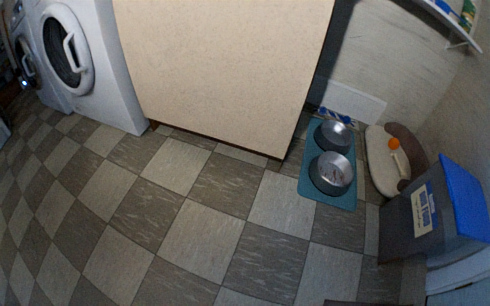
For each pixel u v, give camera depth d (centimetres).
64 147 73.3
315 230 59.6
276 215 62.5
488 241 16.0
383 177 68.1
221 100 52.5
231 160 75.4
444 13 24.1
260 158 77.0
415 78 64.7
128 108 65.2
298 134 87.1
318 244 56.5
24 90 124.8
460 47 35.2
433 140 68.0
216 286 47.3
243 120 55.6
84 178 64.2
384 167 71.1
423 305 35.7
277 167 74.8
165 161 73.0
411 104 76.0
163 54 45.4
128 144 77.1
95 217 55.2
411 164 71.4
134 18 37.4
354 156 80.8
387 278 46.9
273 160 76.8
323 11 25.9
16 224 42.0
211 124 61.8
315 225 60.7
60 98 76.0
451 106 53.2
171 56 45.3
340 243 56.6
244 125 57.1
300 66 36.9
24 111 95.2
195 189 66.6
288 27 31.1
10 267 27.7
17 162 62.6
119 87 56.5
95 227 52.9
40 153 69.2
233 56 40.5
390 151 78.7
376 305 40.5
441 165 34.1
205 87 50.6
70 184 61.4
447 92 55.9
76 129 81.7
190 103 57.5
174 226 57.6
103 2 32.5
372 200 67.3
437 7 24.6
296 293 46.7
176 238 55.3
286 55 36.1
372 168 71.9
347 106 95.9
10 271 26.4
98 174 66.3
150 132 82.2
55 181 60.9
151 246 52.6
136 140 78.8
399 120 87.0
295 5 27.0
